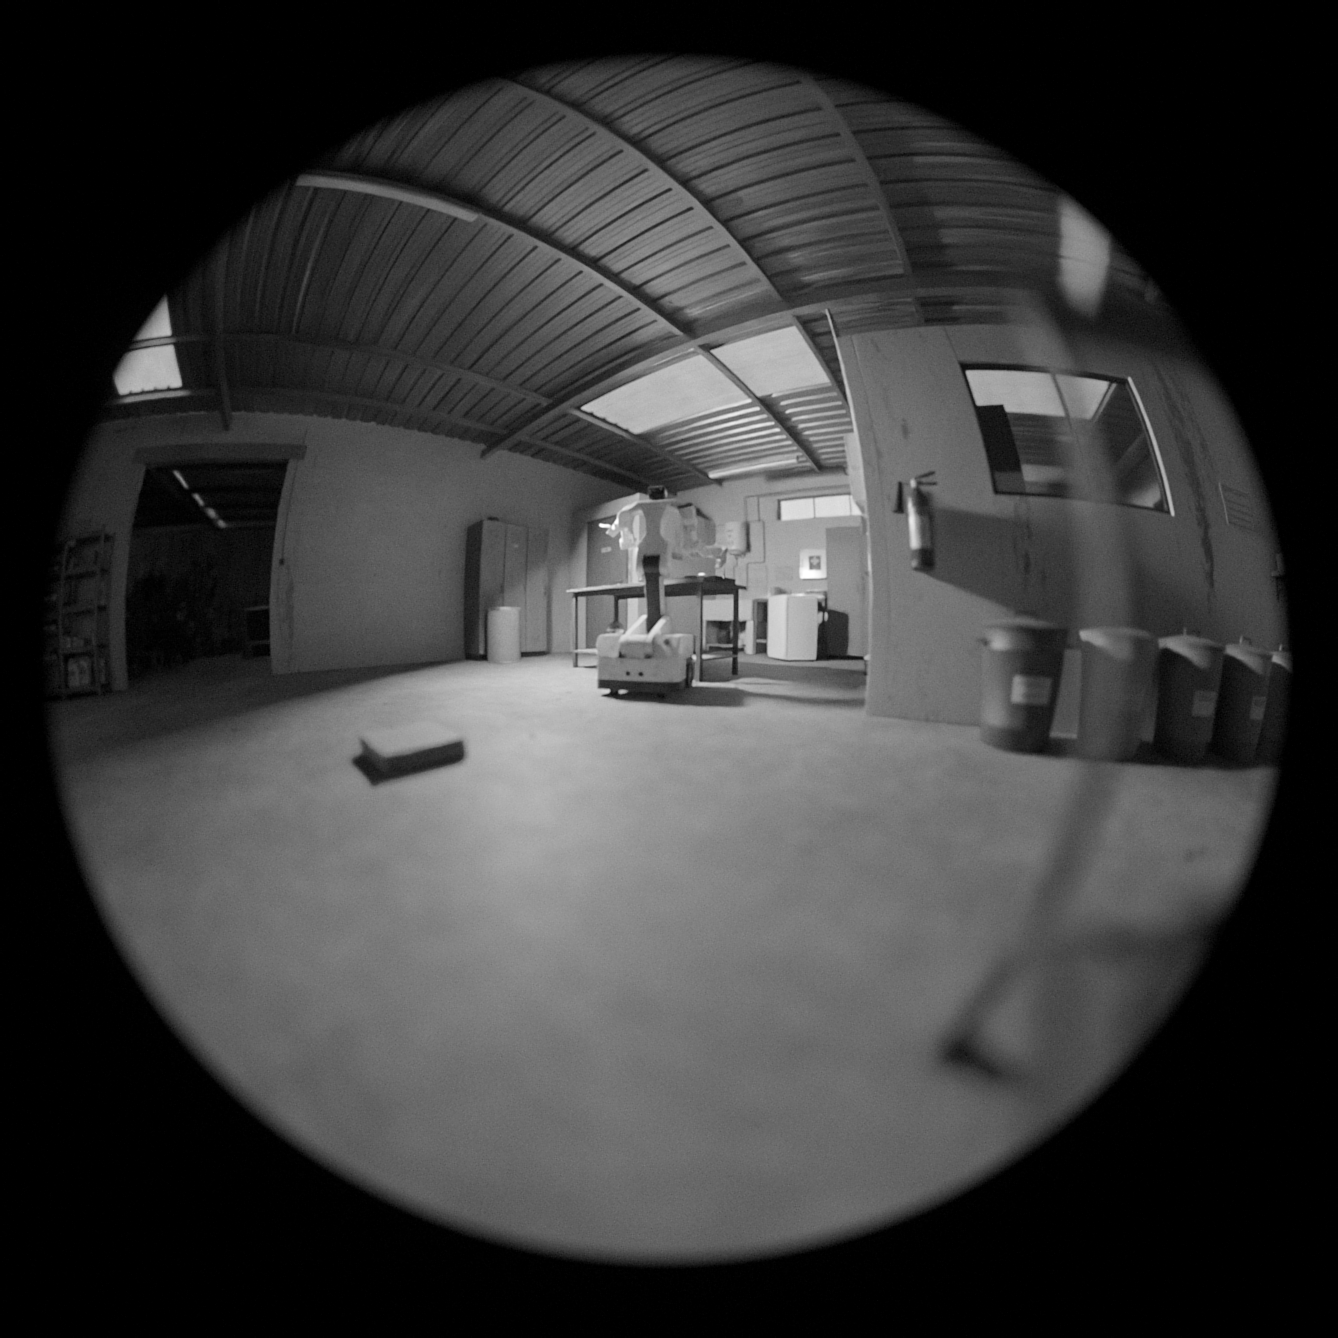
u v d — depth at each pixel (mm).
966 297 1202
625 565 5235
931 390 1339
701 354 2648
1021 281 702
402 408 2973
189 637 3053
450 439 4053
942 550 1485
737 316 2046
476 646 4410
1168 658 575
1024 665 981
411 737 1111
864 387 1569
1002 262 689
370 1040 169
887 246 1046
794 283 1667
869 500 1682
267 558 6460
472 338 2213
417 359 2227
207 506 3382
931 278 1121
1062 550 1074
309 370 1737
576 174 727
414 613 4072
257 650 4305
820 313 1953
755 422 4073
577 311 2088
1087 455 122
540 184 751
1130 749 661
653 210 1075
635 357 2671
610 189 885
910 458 1506
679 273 1693
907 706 1659
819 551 5370
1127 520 775
